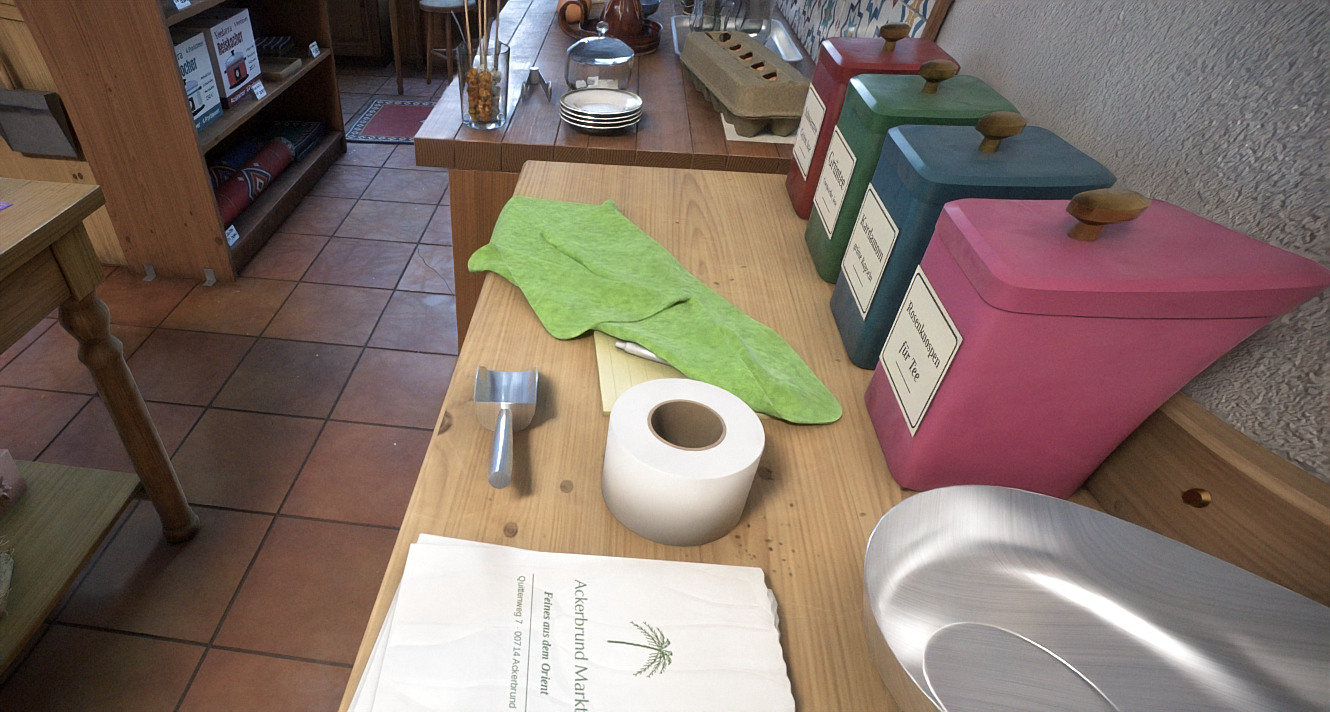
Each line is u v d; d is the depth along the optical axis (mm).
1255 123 439
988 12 691
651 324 591
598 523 438
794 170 787
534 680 344
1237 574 344
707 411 432
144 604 1432
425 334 2165
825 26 1166
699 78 1036
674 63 1214
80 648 1357
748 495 457
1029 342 377
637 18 1234
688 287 642
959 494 379
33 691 1294
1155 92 494
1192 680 350
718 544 427
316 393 1945
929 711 293
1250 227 424
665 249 689
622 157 922
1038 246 382
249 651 1357
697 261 690
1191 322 361
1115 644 364
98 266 1173
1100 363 379
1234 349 416
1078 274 359
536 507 448
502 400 527
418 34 4133
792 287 653
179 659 1340
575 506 449
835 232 632
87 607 1426
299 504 1637
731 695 338
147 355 2076
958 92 584
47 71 2068
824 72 707
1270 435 398
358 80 4129
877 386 503
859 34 999
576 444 493
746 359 527
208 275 2386
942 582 388
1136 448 430
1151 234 387
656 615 372
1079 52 563
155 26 1882
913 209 477
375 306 2284
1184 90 478
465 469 474
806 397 520
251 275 2429
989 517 384
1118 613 368
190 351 2092
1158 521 415
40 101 2058
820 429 505
